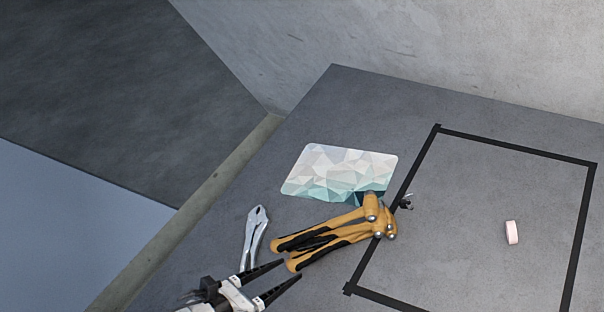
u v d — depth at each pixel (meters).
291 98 2.172
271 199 1.100
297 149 1.203
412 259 0.985
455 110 1.283
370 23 1.364
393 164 1.158
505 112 1.272
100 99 2.674
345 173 1.143
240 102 2.622
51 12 3.318
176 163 2.332
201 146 2.405
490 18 1.145
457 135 1.220
